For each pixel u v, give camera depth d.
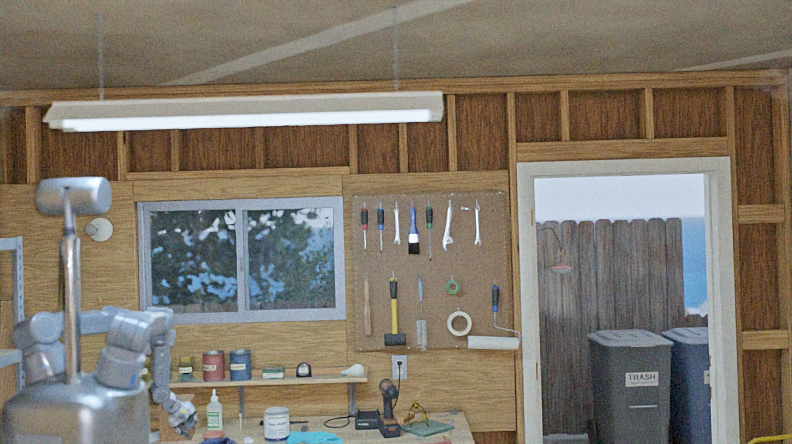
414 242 3.415
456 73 3.391
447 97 3.503
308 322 3.475
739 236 3.579
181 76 3.280
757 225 3.580
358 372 3.373
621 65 3.320
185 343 3.472
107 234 3.457
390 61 3.100
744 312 3.576
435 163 3.576
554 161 3.488
